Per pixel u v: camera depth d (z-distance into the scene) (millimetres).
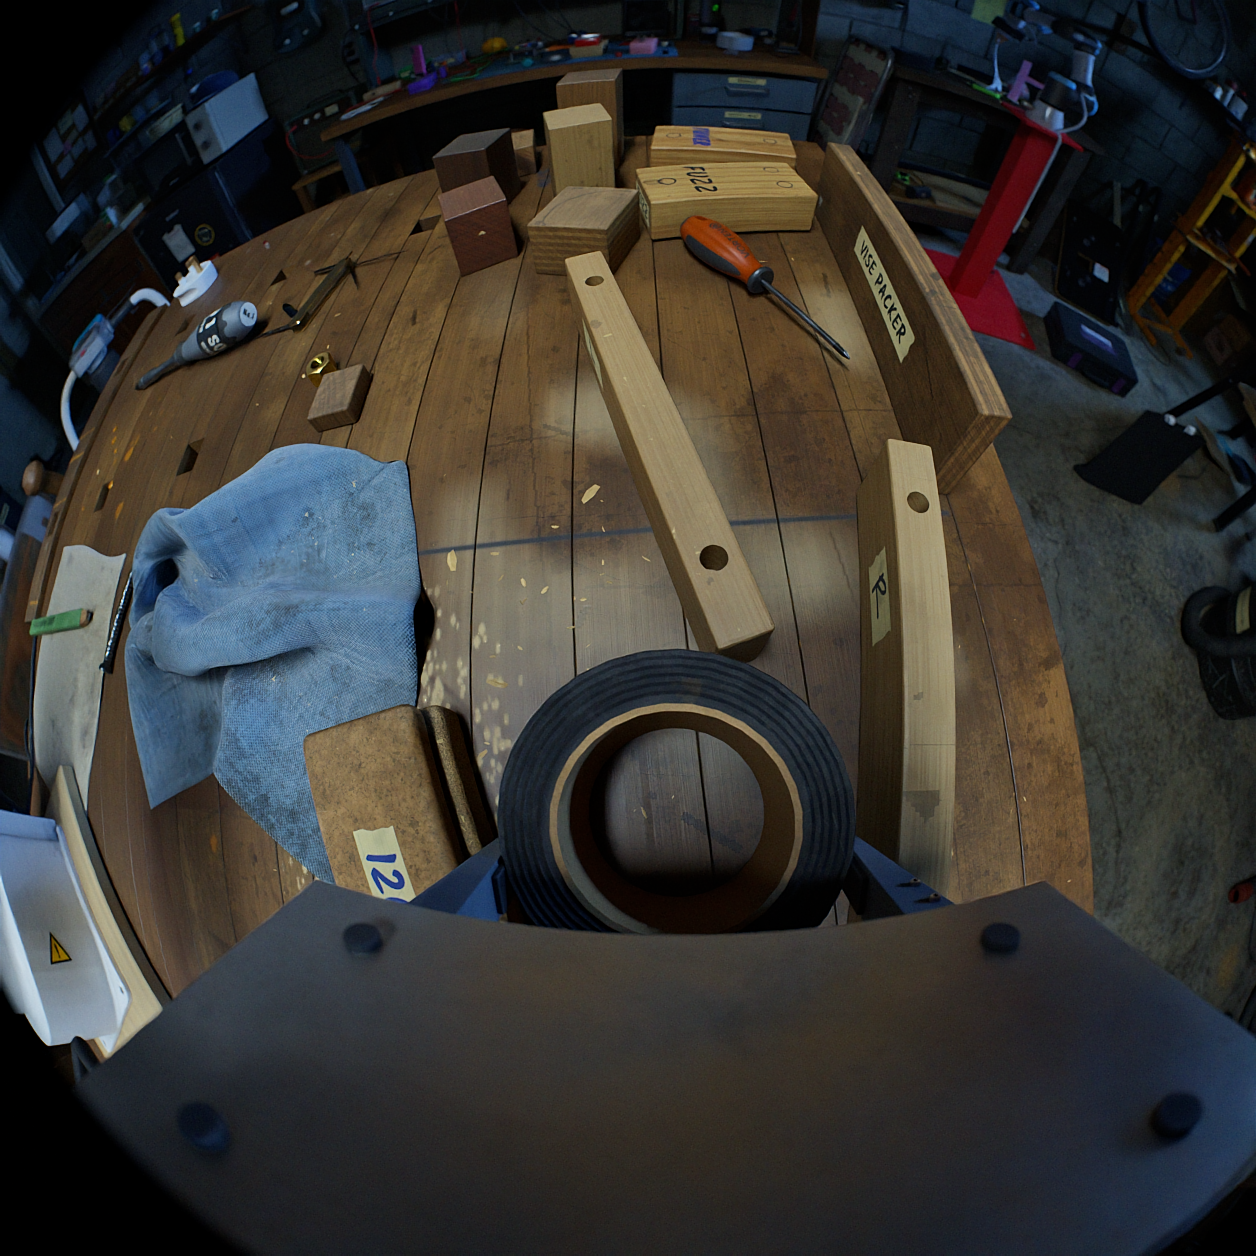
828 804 128
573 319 251
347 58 754
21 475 846
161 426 216
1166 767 1055
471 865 110
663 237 279
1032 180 1078
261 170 893
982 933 55
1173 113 952
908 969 52
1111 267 1643
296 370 233
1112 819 1001
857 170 239
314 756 133
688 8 984
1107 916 904
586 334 212
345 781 132
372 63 776
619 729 142
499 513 207
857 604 205
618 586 200
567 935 61
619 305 199
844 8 971
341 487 202
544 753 128
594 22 992
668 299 260
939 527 172
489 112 1275
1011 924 58
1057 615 1190
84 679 146
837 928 64
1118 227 1562
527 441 221
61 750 123
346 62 786
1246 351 1703
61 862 79
